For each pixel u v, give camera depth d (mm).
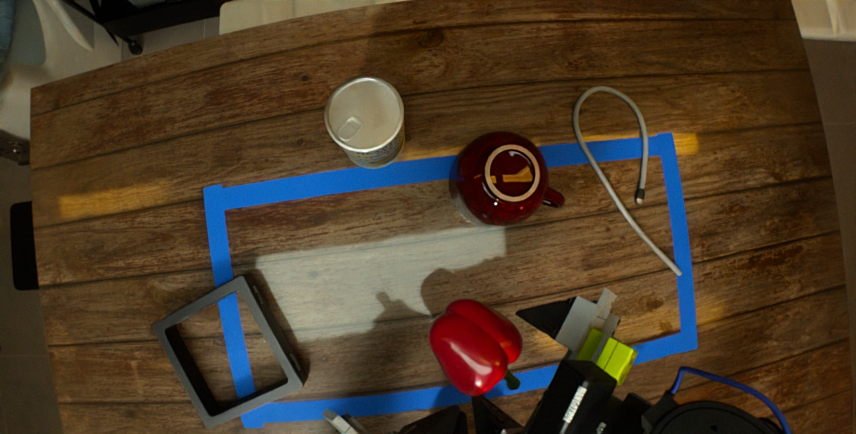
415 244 459
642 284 457
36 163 462
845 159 1266
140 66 467
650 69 469
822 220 461
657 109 466
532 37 469
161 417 448
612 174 463
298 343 454
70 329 453
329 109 358
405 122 464
